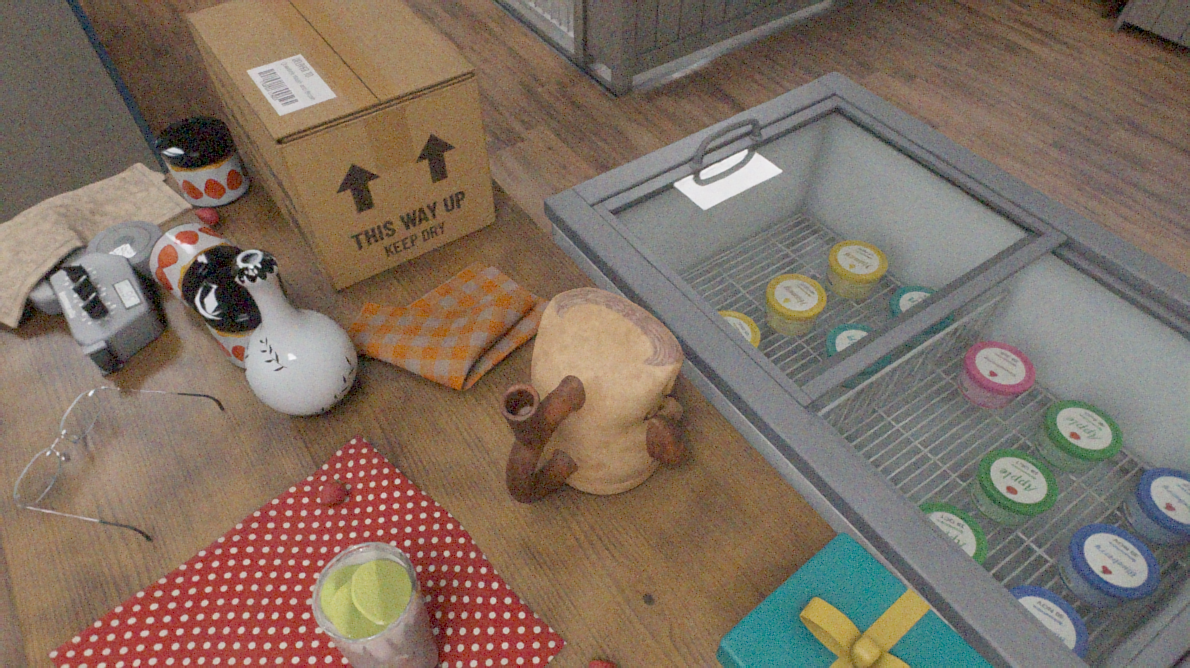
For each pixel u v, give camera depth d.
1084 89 2.741
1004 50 2.918
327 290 0.886
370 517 0.697
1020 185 1.060
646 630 0.631
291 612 0.638
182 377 0.805
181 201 0.984
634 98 2.739
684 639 0.626
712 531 0.687
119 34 3.041
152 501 0.712
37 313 0.865
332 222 0.815
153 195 0.989
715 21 2.809
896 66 2.856
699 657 0.617
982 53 2.906
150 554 0.678
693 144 1.129
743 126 1.103
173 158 0.915
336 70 0.793
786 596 0.548
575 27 2.790
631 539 0.683
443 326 0.824
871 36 2.998
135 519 0.700
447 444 0.749
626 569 0.665
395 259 0.902
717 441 0.749
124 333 0.802
